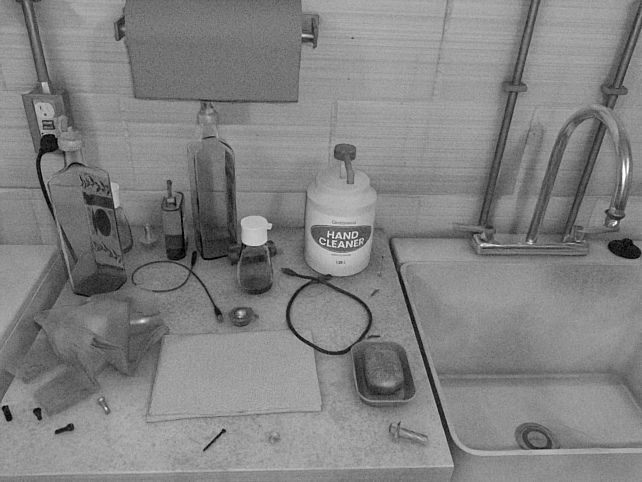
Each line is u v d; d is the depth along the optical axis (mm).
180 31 852
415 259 1165
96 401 786
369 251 1076
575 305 1231
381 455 732
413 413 794
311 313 970
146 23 845
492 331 1253
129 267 1060
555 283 1198
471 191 1196
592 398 1273
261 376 828
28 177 1122
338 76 1047
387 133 1113
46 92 994
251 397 791
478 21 1008
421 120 1102
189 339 887
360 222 1007
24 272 1031
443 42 1028
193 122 1079
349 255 1038
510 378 1314
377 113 1089
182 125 1082
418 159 1148
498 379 1310
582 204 1231
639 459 791
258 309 973
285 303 990
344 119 1093
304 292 1020
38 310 1026
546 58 1051
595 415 1231
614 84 1063
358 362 865
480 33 1019
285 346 881
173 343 875
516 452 770
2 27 968
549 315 1240
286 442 743
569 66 1061
